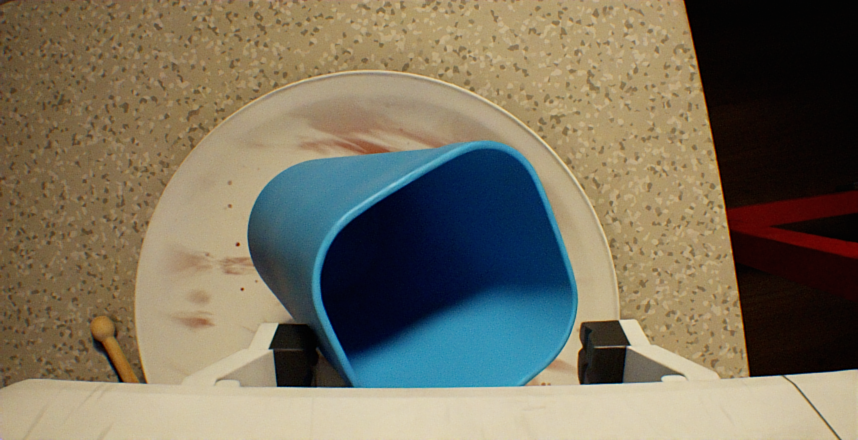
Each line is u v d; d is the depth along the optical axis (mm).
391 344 224
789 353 1244
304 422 134
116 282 351
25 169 350
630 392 142
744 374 339
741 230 755
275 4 339
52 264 352
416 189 234
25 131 349
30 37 346
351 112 315
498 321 213
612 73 334
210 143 312
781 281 1237
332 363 188
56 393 140
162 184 347
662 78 333
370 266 268
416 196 237
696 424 131
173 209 316
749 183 1230
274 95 309
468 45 336
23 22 345
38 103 347
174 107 344
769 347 1245
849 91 1210
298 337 186
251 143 316
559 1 333
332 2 338
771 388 141
